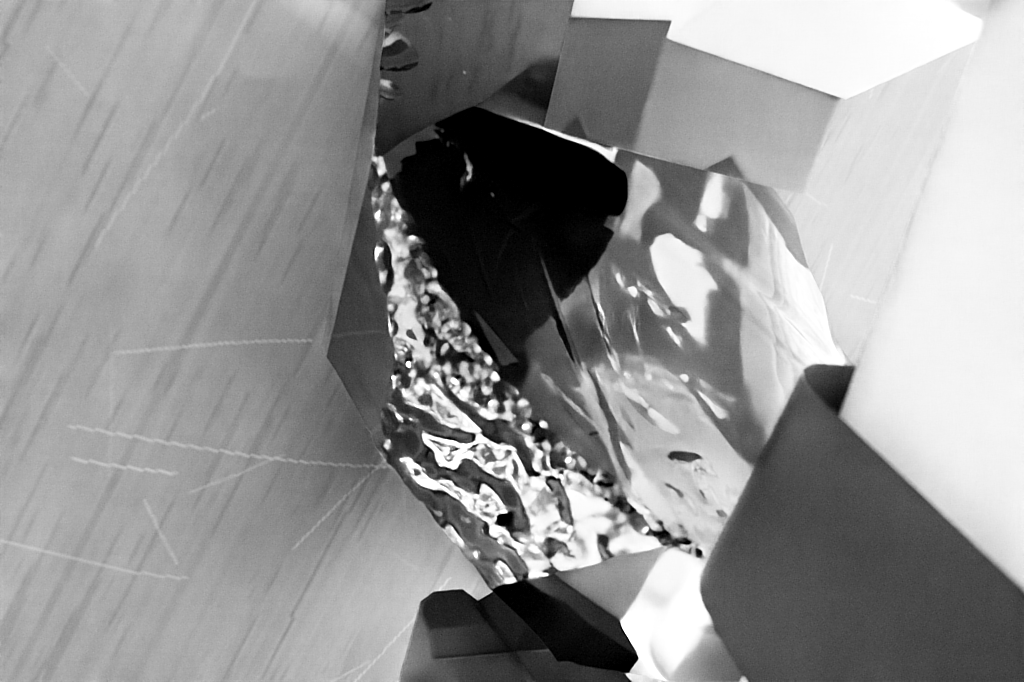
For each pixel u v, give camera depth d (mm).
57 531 91
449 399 61
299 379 98
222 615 102
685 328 80
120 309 88
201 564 99
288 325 96
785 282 94
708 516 64
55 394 88
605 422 65
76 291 86
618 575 65
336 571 107
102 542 94
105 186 84
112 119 83
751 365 82
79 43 80
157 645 100
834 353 97
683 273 84
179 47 84
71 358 87
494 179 74
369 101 84
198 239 89
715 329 82
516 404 60
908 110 125
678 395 74
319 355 98
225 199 89
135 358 90
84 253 85
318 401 100
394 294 63
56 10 79
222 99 87
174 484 95
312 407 100
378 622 111
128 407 91
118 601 96
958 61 127
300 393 98
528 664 84
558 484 61
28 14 78
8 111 79
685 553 60
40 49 79
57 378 87
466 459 63
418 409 63
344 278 74
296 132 91
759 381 82
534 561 66
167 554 97
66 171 83
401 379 63
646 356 75
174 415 93
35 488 89
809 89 68
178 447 94
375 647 112
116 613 97
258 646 105
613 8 67
